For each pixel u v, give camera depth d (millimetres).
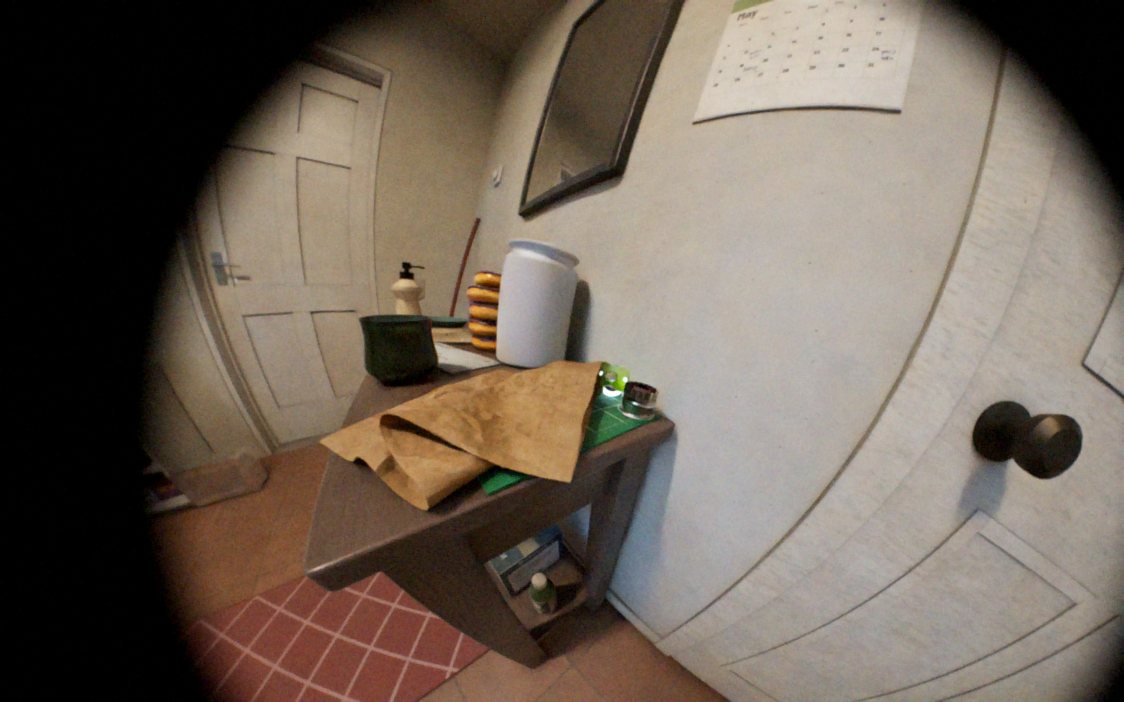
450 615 129
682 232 239
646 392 264
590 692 411
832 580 224
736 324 239
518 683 369
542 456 144
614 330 356
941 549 133
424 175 479
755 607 302
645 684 465
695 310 264
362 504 68
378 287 602
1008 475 86
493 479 122
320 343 494
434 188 551
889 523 172
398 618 342
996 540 92
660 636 552
